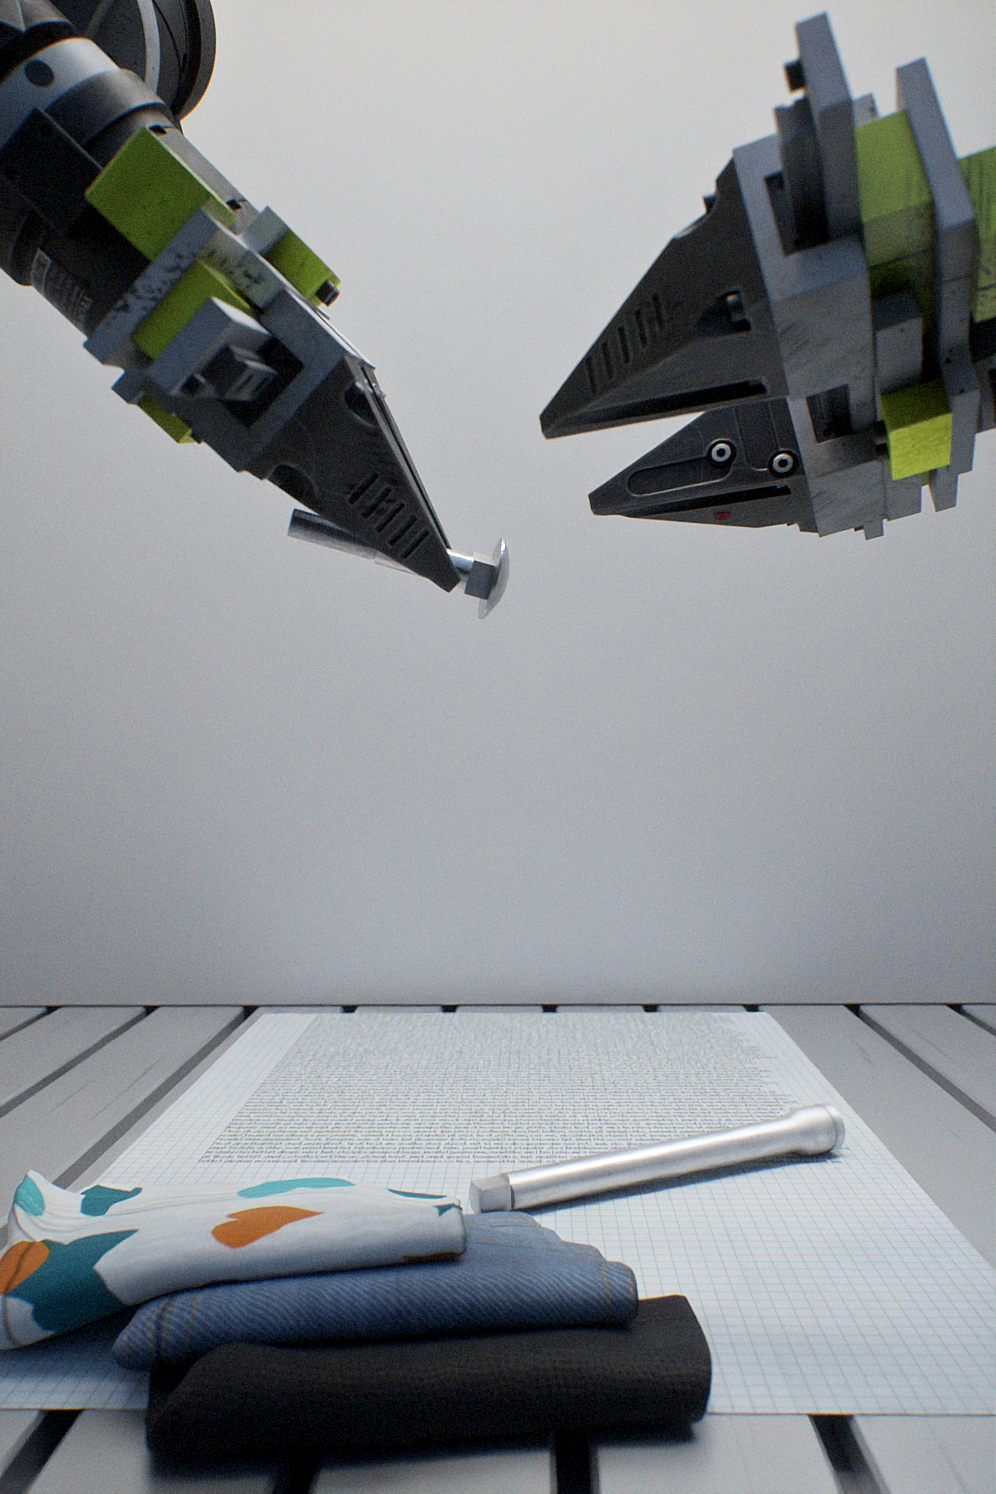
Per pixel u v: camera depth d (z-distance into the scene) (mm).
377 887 724
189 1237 308
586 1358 274
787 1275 351
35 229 298
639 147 717
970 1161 447
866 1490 263
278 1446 260
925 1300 335
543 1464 260
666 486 343
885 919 717
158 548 726
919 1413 278
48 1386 293
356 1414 261
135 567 727
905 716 715
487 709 722
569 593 720
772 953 718
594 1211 401
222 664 726
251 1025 676
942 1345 310
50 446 728
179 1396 261
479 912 723
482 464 721
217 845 727
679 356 270
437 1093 539
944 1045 619
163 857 727
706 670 718
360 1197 344
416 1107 518
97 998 729
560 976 722
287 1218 316
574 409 294
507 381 720
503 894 722
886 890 716
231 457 291
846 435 328
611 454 719
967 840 715
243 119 723
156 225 260
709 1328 320
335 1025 673
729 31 715
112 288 302
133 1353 284
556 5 718
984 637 714
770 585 717
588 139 718
